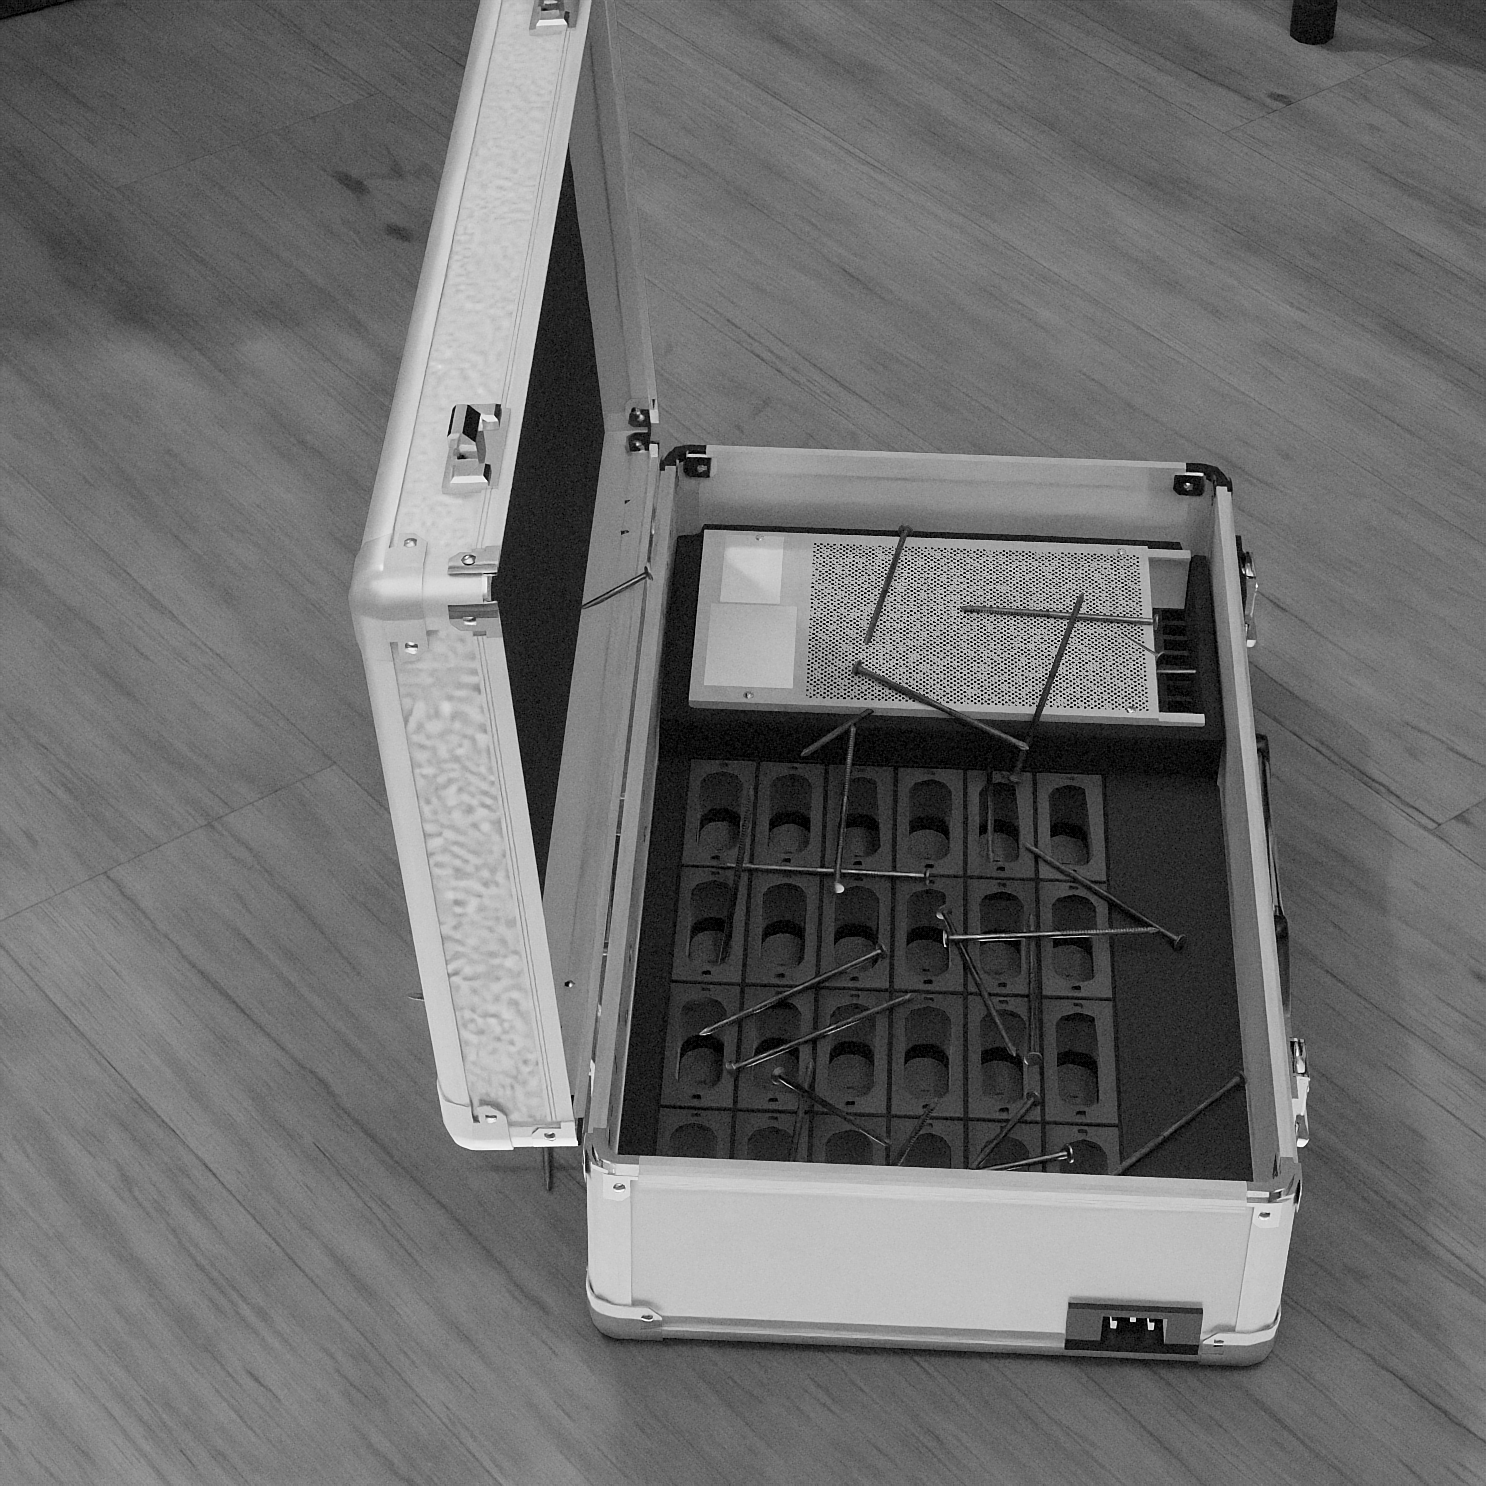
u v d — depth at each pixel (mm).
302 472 1803
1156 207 2009
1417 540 1770
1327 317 1924
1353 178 2036
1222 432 1840
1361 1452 1329
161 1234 1406
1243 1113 1407
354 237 1975
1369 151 2060
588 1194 1323
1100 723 1561
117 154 2040
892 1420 1338
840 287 1942
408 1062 1481
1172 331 1912
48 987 1512
